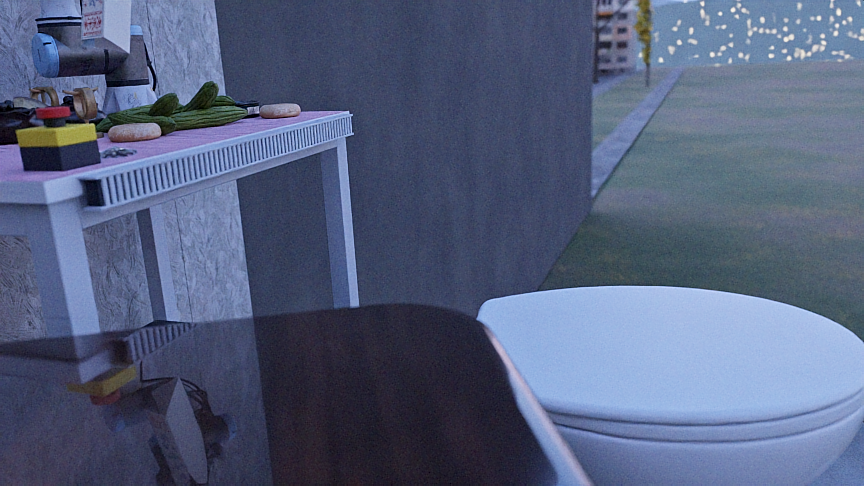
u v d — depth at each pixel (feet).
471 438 1.690
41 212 2.968
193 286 7.190
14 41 5.227
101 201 3.049
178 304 6.995
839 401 2.970
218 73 7.410
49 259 3.022
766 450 2.925
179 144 3.868
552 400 3.070
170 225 6.842
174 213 6.886
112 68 5.121
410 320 2.434
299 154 4.812
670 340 3.546
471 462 1.594
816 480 5.467
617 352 3.454
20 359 2.280
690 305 3.990
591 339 3.622
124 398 1.980
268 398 1.937
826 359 3.264
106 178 3.071
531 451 1.624
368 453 1.650
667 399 2.998
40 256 3.034
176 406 1.919
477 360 2.102
